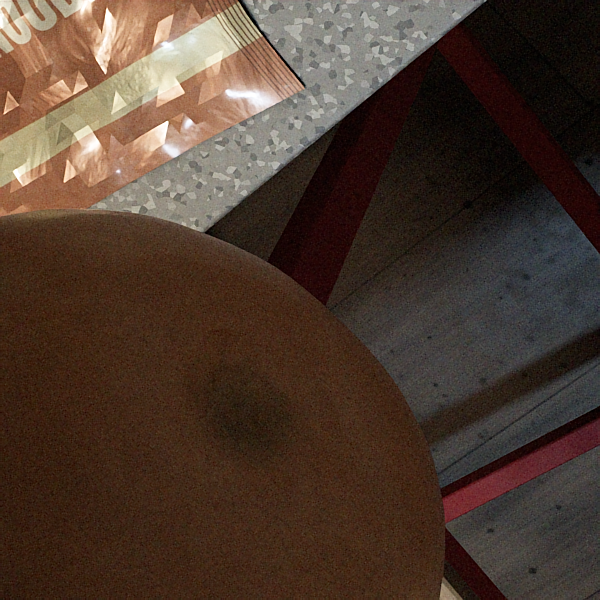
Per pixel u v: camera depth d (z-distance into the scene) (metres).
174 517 0.147
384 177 1.490
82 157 0.526
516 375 1.550
